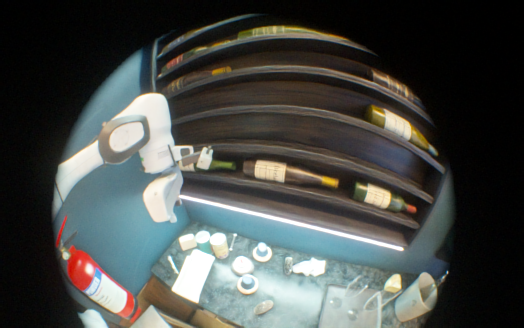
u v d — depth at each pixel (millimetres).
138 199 536
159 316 502
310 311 475
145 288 608
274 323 451
